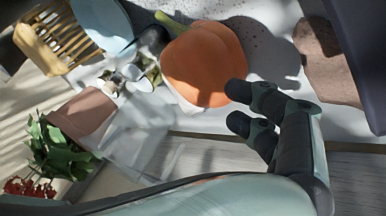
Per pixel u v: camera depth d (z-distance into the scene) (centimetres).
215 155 40.6
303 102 8.4
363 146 28.8
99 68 46.5
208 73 18.2
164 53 20.0
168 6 24.0
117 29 31.4
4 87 85.8
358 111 21.3
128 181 57.0
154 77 33.9
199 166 40.9
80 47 43.5
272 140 9.4
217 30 19.1
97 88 56.4
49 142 47.1
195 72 18.2
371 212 20.1
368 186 22.1
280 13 18.2
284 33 19.5
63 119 48.5
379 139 22.4
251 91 10.2
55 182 88.2
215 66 18.1
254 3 18.8
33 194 41.8
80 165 58.3
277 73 23.5
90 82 56.5
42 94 96.9
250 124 10.5
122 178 59.8
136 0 25.6
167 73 20.4
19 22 28.8
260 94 9.8
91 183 68.2
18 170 88.1
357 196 22.1
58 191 79.5
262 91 9.7
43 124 54.0
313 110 7.9
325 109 23.6
